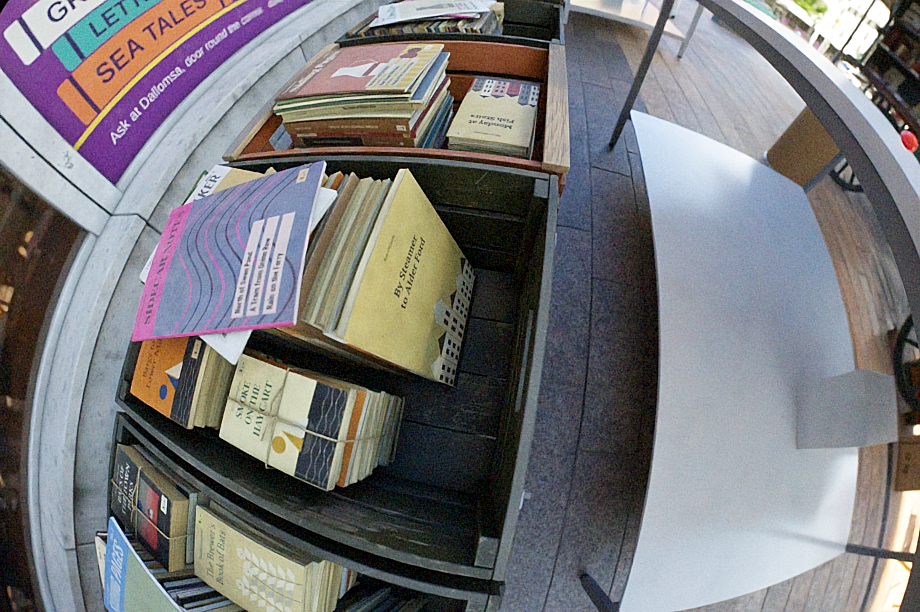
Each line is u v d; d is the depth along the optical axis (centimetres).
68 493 20.1
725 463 59.3
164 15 31.9
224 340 22.7
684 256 80.9
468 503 38.7
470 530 28.7
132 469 19.5
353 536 20.7
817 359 67.8
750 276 79.0
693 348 70.8
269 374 27.9
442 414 48.8
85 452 28.7
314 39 81.9
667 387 67.4
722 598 44.2
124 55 27.8
